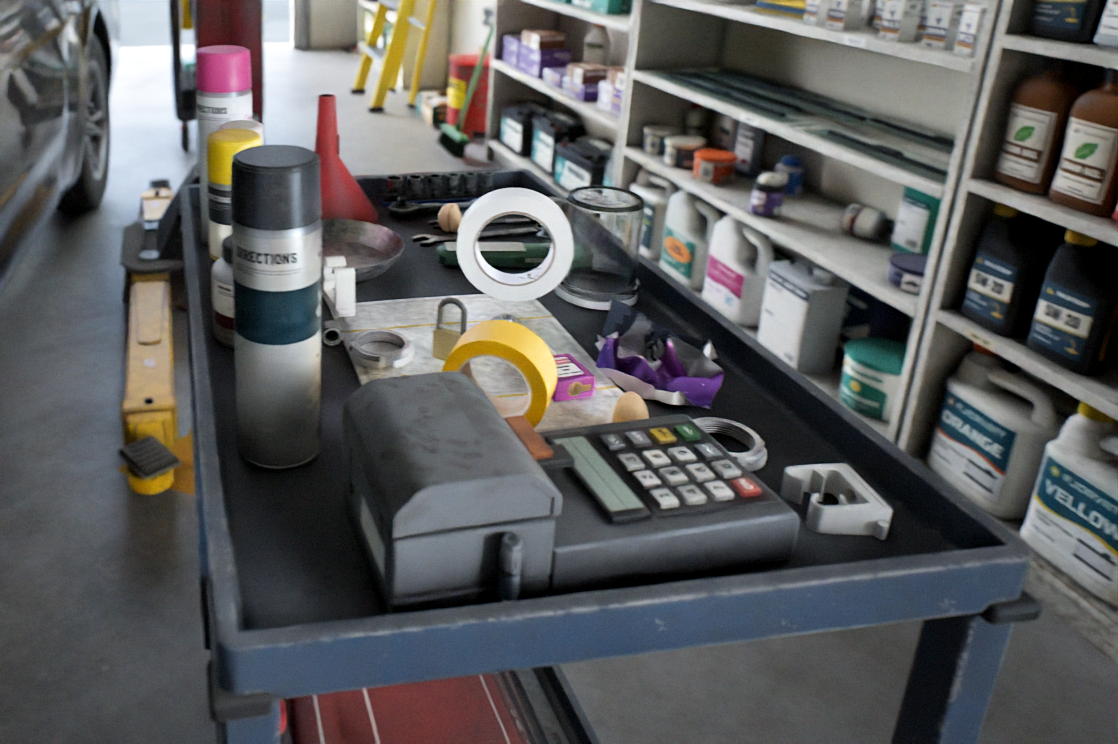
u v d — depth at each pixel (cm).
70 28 293.5
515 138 393.9
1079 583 152.5
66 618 159.0
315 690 49.8
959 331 170.3
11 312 274.0
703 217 262.0
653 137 281.4
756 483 59.2
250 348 65.1
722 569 56.9
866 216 212.4
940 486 60.6
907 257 191.4
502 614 50.3
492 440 54.5
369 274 96.2
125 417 198.2
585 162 327.4
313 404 67.3
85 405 224.4
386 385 60.6
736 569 57.6
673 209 269.8
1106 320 147.6
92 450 206.4
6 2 234.4
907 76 215.3
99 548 175.8
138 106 530.5
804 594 52.6
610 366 79.5
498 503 51.9
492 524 52.6
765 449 68.2
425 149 439.1
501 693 119.0
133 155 433.5
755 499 57.7
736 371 80.7
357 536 60.8
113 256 314.9
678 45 284.1
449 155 422.5
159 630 156.2
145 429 195.5
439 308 81.2
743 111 231.7
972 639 56.0
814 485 64.1
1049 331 155.3
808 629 53.5
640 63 284.3
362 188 125.9
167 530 180.5
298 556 59.0
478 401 58.9
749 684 144.7
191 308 87.1
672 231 269.8
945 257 172.9
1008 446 164.2
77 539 178.2
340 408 75.7
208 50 103.9
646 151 285.1
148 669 148.5
